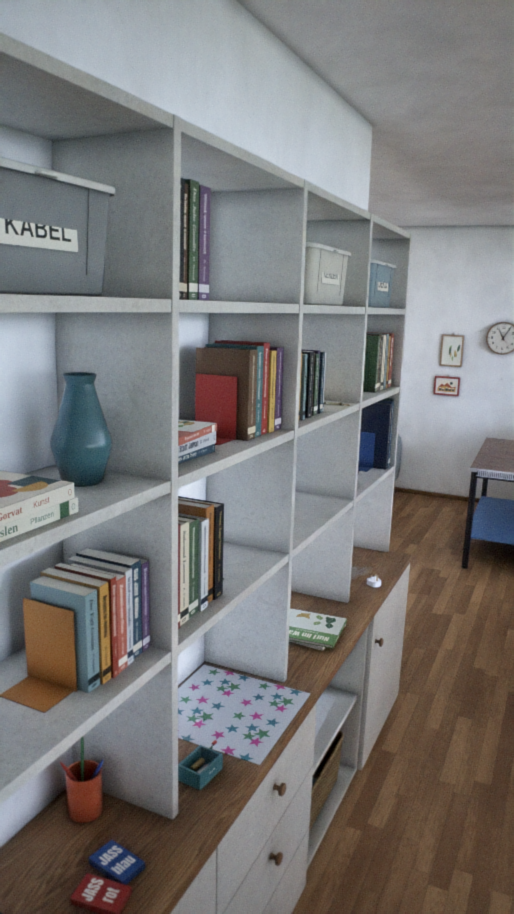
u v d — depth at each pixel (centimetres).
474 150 327.5
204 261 130.2
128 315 119.3
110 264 118.9
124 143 113.4
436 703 316.7
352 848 227.8
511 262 606.3
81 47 123.1
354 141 272.2
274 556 180.3
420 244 636.8
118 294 119.3
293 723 171.9
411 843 230.4
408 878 215.3
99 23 126.6
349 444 233.0
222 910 142.0
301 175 226.0
